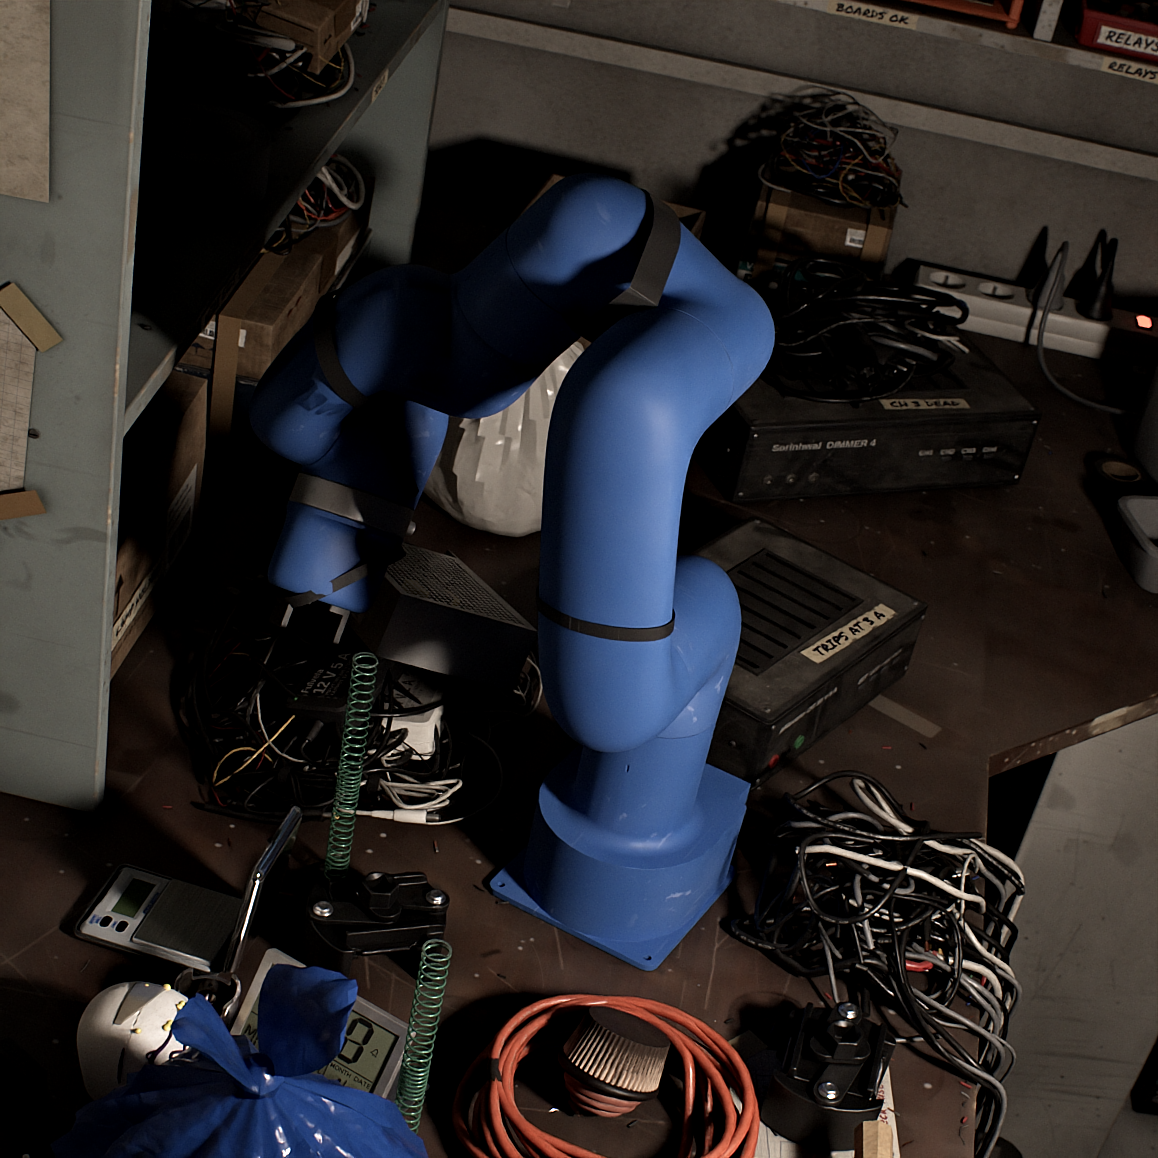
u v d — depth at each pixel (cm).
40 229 123.7
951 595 189.5
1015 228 237.9
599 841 143.7
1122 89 227.0
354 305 130.0
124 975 137.1
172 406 163.8
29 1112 124.1
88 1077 126.2
